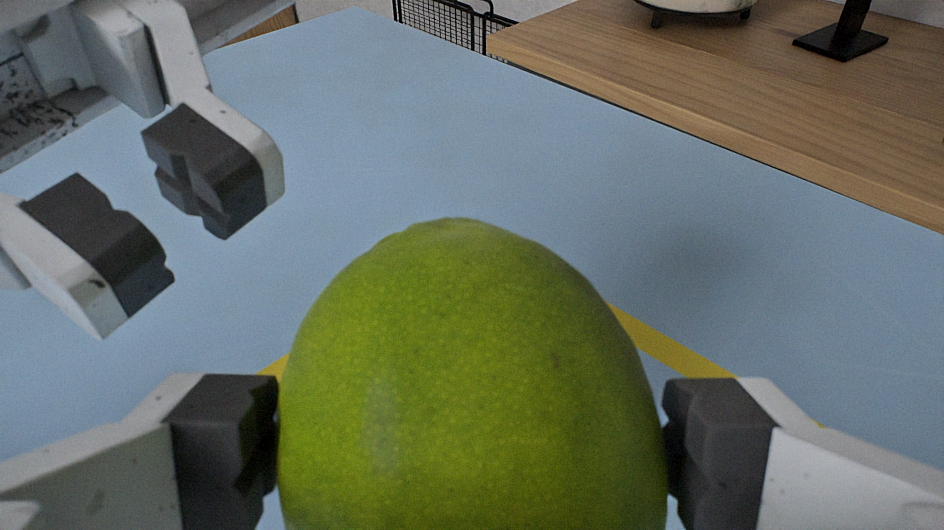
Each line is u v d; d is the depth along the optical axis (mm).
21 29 111
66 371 359
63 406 340
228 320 389
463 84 641
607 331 82
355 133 566
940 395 342
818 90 727
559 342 75
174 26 114
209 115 107
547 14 920
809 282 412
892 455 71
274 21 2113
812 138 643
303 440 75
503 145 548
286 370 85
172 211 477
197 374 89
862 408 336
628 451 75
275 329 383
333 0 1964
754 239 447
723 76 757
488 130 569
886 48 820
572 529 70
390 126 575
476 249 82
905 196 567
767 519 80
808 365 359
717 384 89
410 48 713
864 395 343
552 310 77
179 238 452
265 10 154
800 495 75
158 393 83
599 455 72
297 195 492
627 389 79
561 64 789
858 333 378
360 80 650
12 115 122
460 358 71
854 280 414
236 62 687
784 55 804
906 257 431
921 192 569
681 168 518
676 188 496
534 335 74
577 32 866
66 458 66
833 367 358
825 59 794
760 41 839
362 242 447
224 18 149
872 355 365
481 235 87
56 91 125
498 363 71
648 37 851
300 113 596
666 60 793
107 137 564
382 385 70
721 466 79
